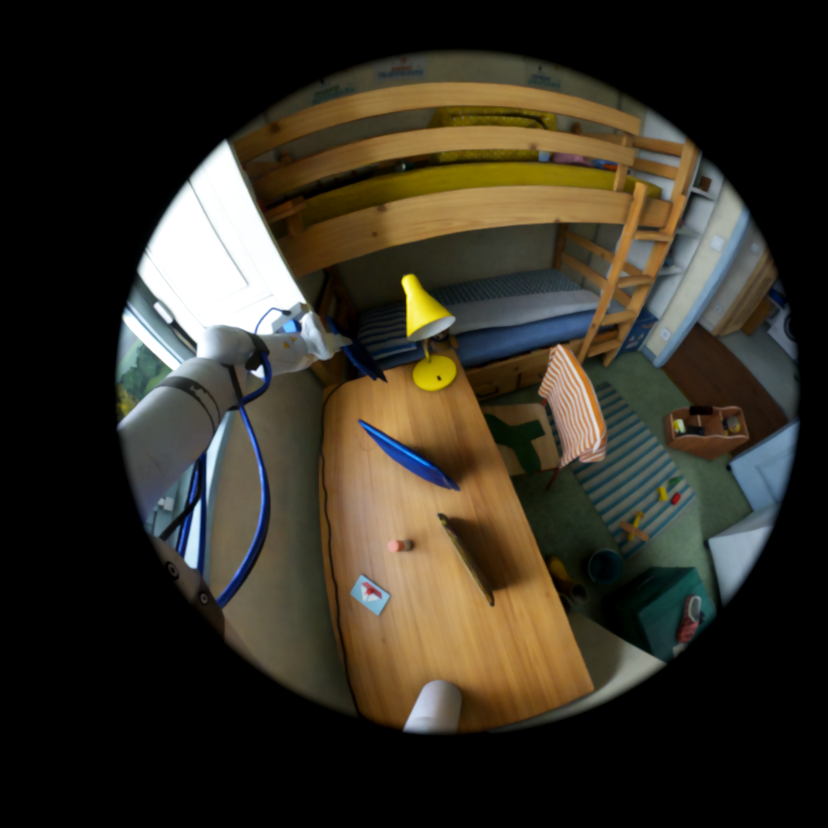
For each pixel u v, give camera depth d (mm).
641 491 1078
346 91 599
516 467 874
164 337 317
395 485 583
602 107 375
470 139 452
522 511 516
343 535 506
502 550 467
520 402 1543
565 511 1097
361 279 1557
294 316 366
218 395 152
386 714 232
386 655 330
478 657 324
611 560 847
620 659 316
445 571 448
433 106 360
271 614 304
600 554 900
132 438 66
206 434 128
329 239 568
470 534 496
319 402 944
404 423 698
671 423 1224
